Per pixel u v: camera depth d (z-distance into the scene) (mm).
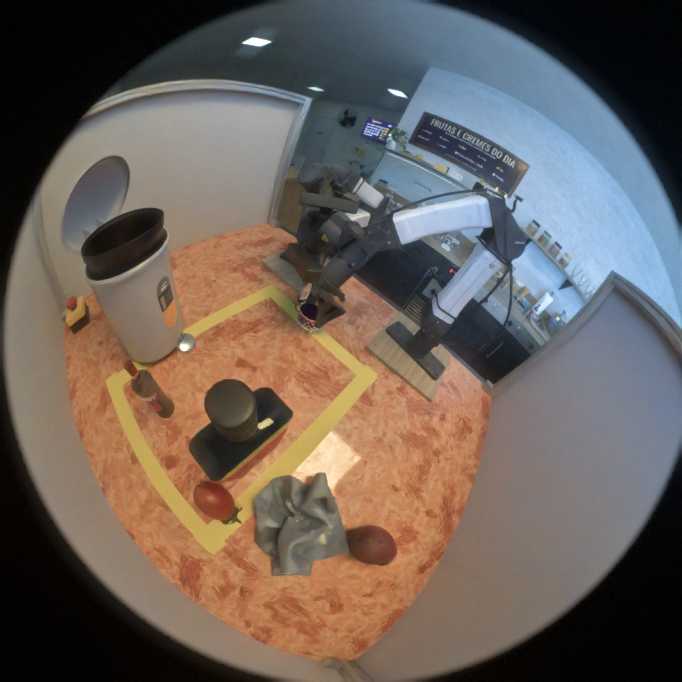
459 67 558
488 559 173
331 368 476
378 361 538
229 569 158
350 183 457
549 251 1209
